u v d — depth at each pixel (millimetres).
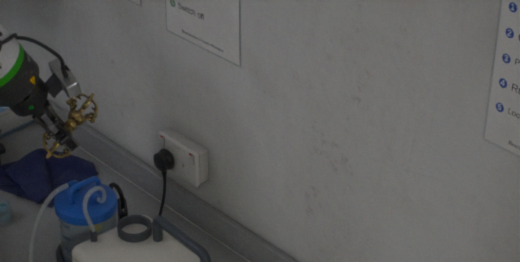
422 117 1847
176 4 2214
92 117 2169
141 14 2315
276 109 2110
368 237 2050
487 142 1763
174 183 2433
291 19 1992
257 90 2131
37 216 2429
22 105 2000
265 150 2178
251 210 2280
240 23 2097
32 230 2388
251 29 2080
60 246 2224
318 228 2145
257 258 2292
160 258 2047
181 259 2046
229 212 2338
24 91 1968
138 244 2080
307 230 2172
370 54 1882
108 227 2402
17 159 2607
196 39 2208
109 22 2411
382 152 1945
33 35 2665
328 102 1999
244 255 2321
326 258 2160
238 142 2231
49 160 2578
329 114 2009
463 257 1891
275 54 2057
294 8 1976
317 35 1959
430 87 1810
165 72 2326
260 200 2246
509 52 1666
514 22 1640
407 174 1919
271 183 2201
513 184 1754
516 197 1759
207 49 2194
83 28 2494
